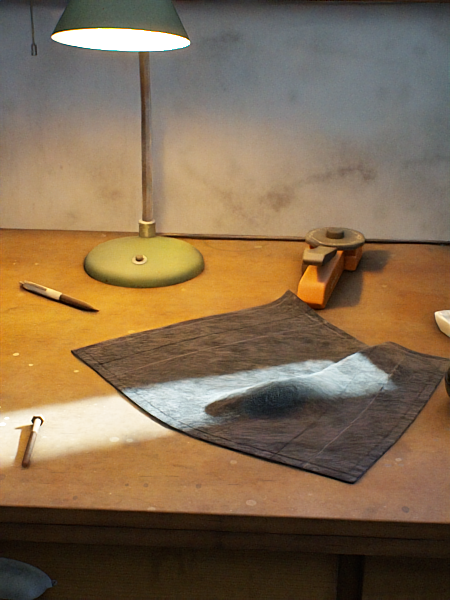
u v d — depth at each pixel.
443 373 1.173
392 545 0.937
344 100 1.492
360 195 1.542
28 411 1.092
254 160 1.531
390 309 1.332
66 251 1.502
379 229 1.560
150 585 0.994
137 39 1.256
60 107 1.518
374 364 1.175
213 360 1.195
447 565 0.968
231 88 1.494
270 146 1.522
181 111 1.510
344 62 1.473
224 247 1.522
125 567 0.988
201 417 1.079
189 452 1.024
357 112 1.498
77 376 1.162
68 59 1.492
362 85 1.483
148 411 1.089
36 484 0.971
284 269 1.449
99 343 1.231
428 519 0.928
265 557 0.975
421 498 0.957
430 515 0.934
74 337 1.251
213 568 0.983
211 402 1.095
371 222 1.556
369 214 1.552
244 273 1.435
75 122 1.525
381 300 1.357
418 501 0.953
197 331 1.264
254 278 1.419
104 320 1.294
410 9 1.442
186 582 0.990
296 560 0.975
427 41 1.456
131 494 0.958
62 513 0.942
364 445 1.034
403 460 1.014
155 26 1.136
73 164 1.548
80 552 0.984
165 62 1.486
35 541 0.982
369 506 0.945
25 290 1.375
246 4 1.451
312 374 1.136
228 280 1.412
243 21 1.459
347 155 1.521
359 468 0.996
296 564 0.976
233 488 0.969
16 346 1.228
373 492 0.965
